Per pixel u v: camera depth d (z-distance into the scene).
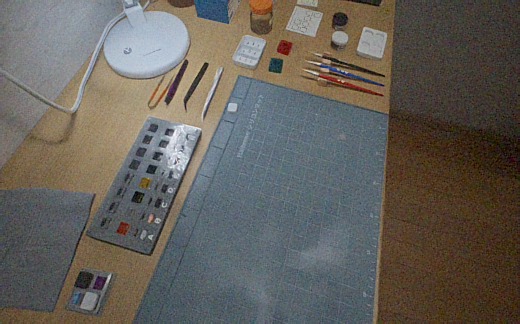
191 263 0.346
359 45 0.528
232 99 0.469
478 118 1.291
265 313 0.322
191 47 0.528
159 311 0.321
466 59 1.073
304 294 0.333
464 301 1.045
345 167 0.414
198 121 0.449
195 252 0.352
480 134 1.359
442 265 1.104
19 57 0.396
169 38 0.509
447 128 1.388
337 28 0.554
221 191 0.391
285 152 0.423
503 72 1.073
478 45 1.016
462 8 0.930
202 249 0.354
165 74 0.489
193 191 0.390
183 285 0.334
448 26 0.991
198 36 0.542
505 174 1.300
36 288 0.330
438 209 1.212
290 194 0.392
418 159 1.327
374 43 0.531
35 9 0.403
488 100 1.196
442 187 1.261
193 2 0.581
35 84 0.427
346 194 0.394
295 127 0.445
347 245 0.361
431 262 1.108
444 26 0.995
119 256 0.350
